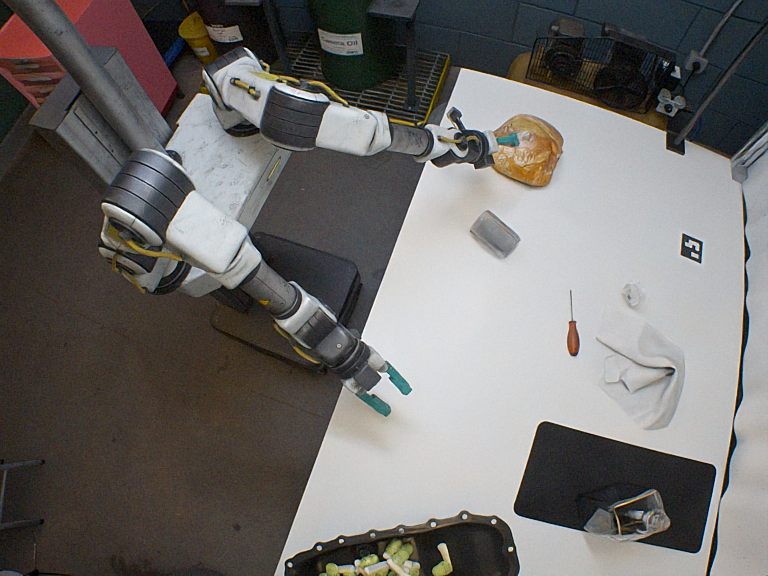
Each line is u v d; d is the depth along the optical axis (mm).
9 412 1670
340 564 789
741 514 701
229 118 839
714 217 1012
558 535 787
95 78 561
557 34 1546
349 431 885
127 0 1575
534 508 808
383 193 1956
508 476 838
